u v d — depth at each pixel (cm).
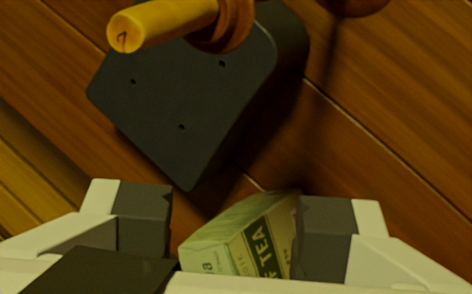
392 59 43.1
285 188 51.0
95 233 13.9
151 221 14.3
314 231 14.0
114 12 53.1
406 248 13.5
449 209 44.7
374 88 44.5
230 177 53.2
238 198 53.5
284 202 48.3
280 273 47.7
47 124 61.1
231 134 47.9
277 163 50.6
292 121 48.7
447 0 39.7
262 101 47.3
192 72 46.5
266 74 43.7
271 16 43.7
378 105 44.8
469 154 42.6
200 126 47.8
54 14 56.2
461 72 40.9
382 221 14.4
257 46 43.3
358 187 47.8
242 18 32.1
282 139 49.6
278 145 50.0
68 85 58.2
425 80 42.4
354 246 13.9
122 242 14.5
